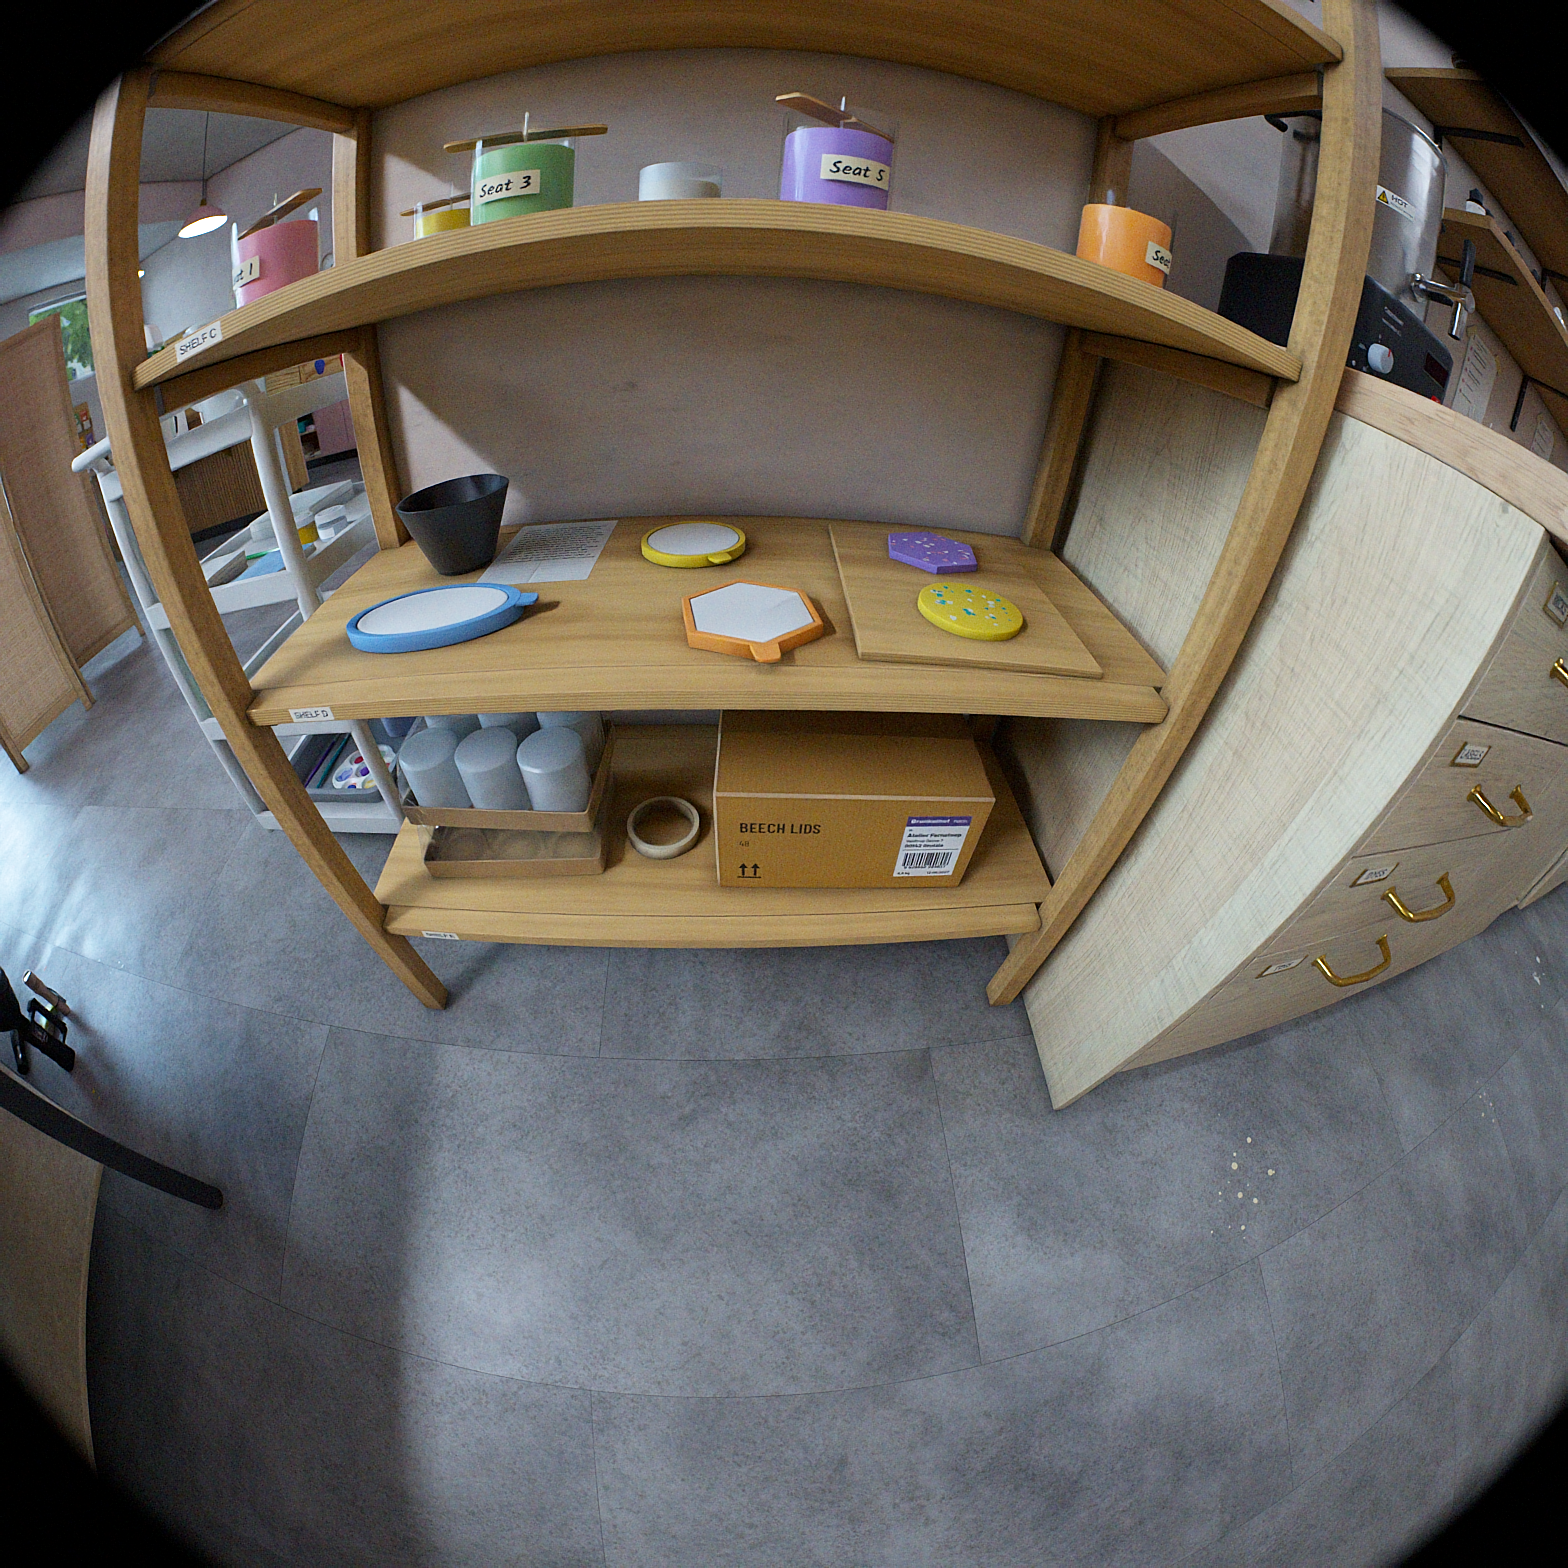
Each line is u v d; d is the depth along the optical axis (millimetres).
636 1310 505
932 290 461
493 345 500
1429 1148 557
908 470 668
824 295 508
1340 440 269
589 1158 641
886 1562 256
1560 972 774
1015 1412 411
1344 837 318
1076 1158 669
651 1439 380
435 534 495
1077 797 727
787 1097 732
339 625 478
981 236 215
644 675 429
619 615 493
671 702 425
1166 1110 711
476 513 502
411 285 247
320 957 775
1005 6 153
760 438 629
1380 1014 792
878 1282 554
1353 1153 598
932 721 711
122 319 120
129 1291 241
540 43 207
